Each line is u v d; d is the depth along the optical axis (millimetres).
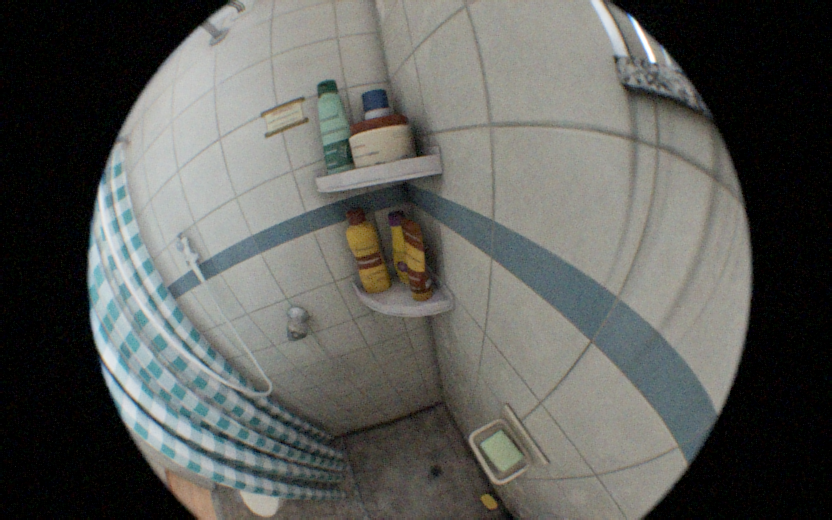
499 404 349
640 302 78
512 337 248
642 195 61
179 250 253
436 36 131
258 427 444
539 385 209
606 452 91
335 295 542
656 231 59
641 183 59
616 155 67
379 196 453
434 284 508
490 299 277
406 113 306
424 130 275
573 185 107
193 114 146
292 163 339
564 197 119
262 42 132
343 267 510
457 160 231
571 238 125
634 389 79
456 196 269
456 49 126
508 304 237
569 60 53
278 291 468
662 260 58
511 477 216
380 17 184
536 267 173
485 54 104
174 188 207
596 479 89
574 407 149
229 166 273
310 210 408
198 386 282
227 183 289
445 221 333
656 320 65
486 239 239
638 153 52
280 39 151
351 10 160
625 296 90
